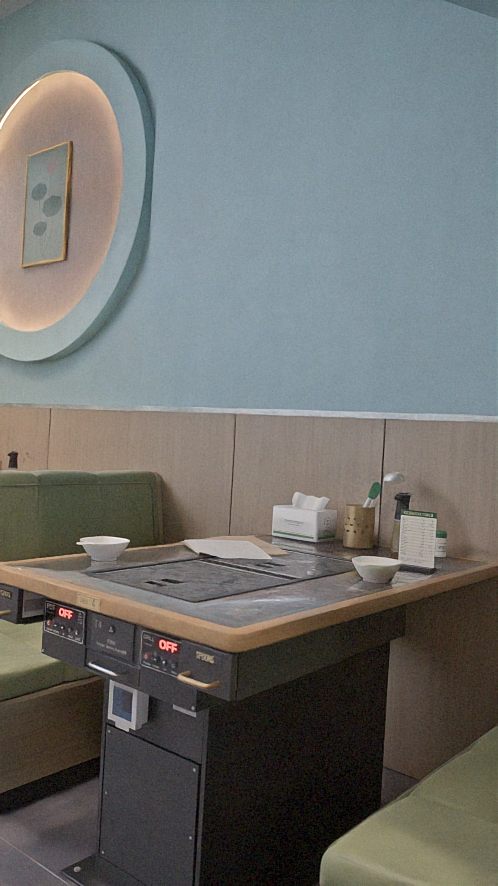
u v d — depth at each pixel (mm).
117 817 1742
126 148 3471
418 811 1344
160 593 1560
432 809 1359
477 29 2382
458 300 2396
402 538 2060
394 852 1195
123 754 1735
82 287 3754
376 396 2577
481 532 2304
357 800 2086
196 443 3086
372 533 2406
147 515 3121
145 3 3523
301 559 2122
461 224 2398
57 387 3865
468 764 1559
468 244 2381
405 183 2530
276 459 2819
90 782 2272
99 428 3609
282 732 1787
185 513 3114
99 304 3560
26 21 4155
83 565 1831
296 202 2821
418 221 2495
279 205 2873
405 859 1174
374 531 2543
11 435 4084
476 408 2347
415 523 2041
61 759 2177
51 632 1708
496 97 2336
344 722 2010
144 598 1511
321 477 2687
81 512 2854
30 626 2407
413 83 2522
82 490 2872
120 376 3553
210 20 3138
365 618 1909
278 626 1363
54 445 3834
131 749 1718
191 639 1339
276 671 1385
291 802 1831
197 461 3079
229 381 3008
